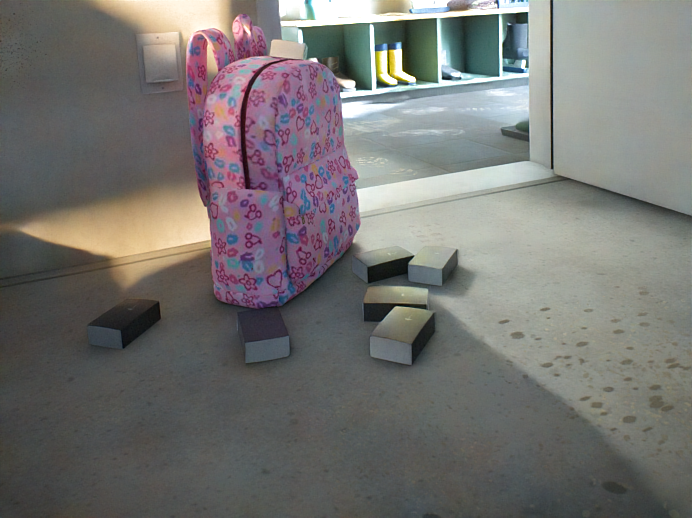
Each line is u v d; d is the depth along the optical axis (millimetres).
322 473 727
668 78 1484
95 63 1358
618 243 1352
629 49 1578
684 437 738
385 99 3457
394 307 1051
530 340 990
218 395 890
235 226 1123
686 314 1034
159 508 678
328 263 1268
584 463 713
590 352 945
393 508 667
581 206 1599
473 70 3891
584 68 1721
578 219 1508
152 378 939
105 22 1357
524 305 1103
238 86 1151
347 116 3066
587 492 667
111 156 1393
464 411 827
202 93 1238
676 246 1316
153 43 1392
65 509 676
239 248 1125
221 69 1220
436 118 2892
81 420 841
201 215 1486
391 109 3203
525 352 957
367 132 2654
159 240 1455
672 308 1058
